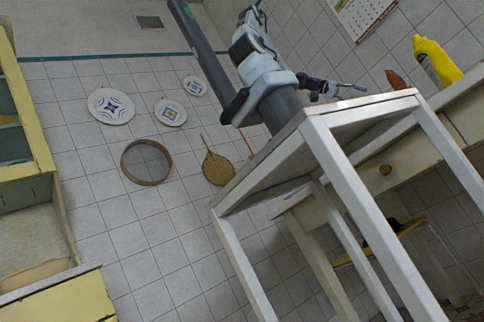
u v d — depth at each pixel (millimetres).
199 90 2263
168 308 1531
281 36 2175
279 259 1925
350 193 475
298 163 793
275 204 2103
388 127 778
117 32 2181
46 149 1311
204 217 1832
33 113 1355
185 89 2217
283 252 1960
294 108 748
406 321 1715
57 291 1015
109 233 1569
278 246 1964
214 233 1814
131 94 2000
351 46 1816
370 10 1677
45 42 1899
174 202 1793
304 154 734
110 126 1836
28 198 1382
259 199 859
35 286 985
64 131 1703
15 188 1264
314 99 1046
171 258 1645
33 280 1032
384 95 649
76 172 1633
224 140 2161
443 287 1601
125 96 1950
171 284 1587
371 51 1736
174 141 1980
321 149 497
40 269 1048
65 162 1632
